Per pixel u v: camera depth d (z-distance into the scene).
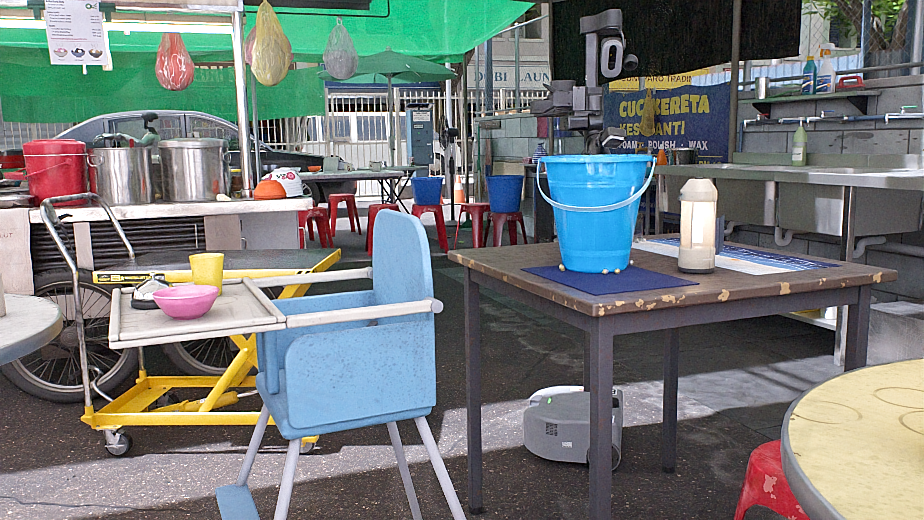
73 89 7.878
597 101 1.886
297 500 2.200
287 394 1.316
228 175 3.374
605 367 1.401
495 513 2.100
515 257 1.873
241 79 3.292
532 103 2.401
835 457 0.685
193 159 3.222
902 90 3.725
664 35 5.423
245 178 3.360
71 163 3.094
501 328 4.144
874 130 3.898
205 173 3.251
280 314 1.265
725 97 4.926
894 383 0.882
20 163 9.014
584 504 2.141
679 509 2.102
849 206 3.234
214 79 12.115
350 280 5.674
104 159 3.069
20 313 1.349
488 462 2.432
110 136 6.180
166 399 2.895
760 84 4.467
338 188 10.358
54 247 3.034
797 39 4.254
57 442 2.668
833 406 0.812
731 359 3.482
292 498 2.213
